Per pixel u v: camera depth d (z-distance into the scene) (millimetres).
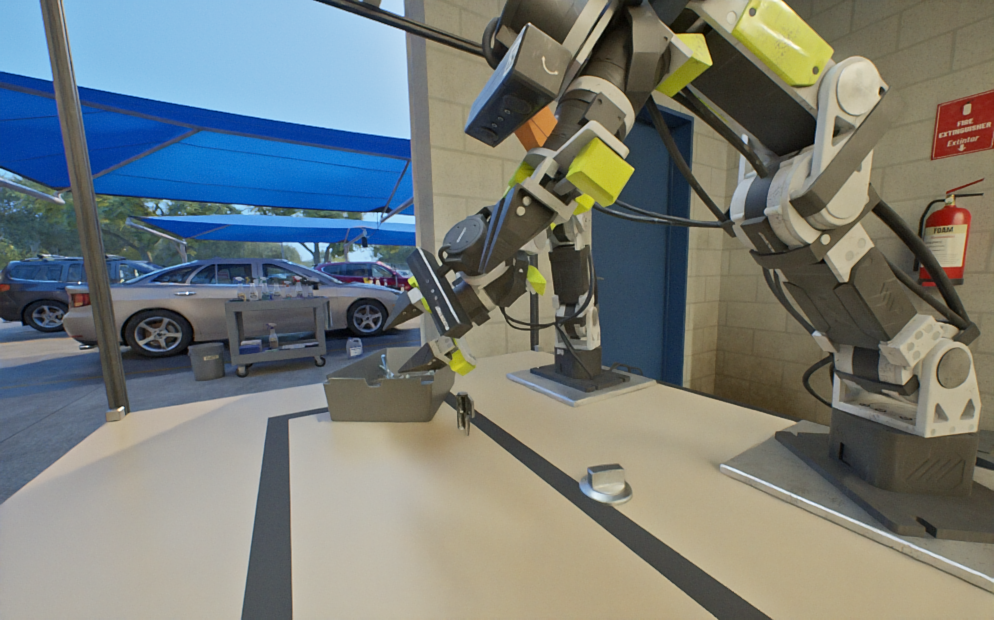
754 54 255
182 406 665
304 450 482
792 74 258
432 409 574
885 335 305
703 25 277
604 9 266
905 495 328
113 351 606
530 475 410
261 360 3936
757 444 448
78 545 315
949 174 1833
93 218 579
